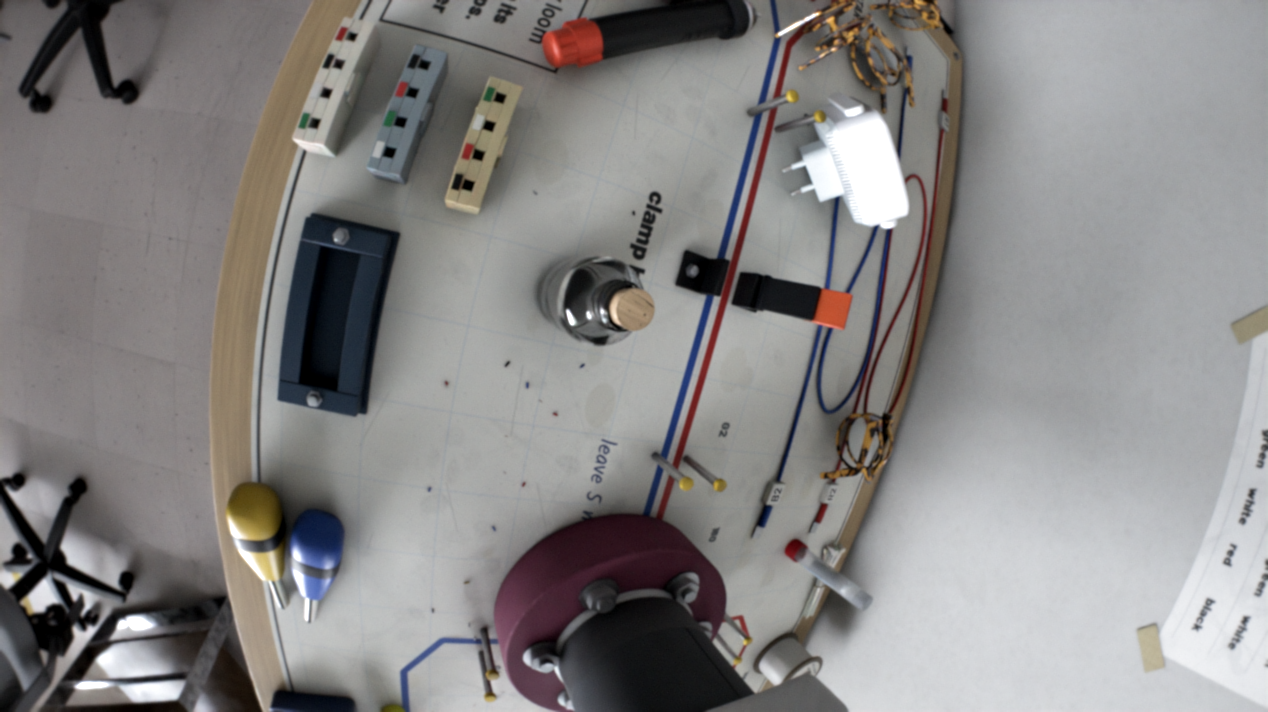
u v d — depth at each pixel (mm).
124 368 558
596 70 213
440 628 245
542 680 236
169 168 534
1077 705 187
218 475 163
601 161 229
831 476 358
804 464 361
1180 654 130
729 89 252
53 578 370
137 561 603
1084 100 258
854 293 344
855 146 218
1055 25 270
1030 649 247
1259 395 122
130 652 484
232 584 172
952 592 339
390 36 159
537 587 228
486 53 185
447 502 232
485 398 231
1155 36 169
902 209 235
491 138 180
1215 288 159
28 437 384
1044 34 286
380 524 215
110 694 499
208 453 712
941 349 416
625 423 273
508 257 220
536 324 235
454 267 208
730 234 277
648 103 231
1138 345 224
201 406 690
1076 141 274
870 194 235
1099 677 182
